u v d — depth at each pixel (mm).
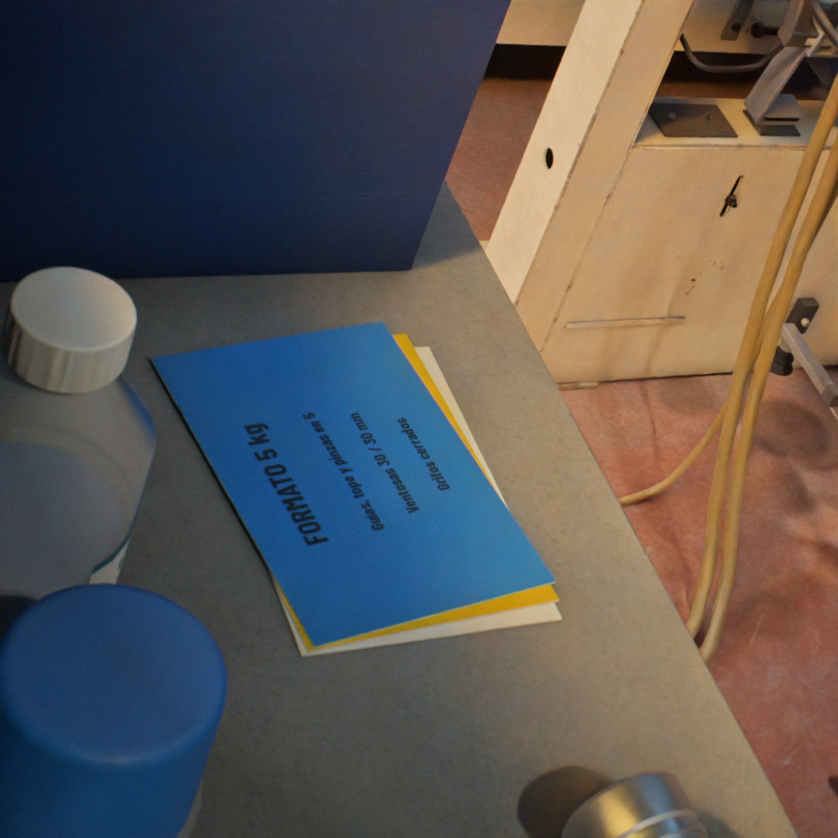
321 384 803
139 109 757
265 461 759
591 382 2940
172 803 465
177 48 745
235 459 754
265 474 754
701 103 2779
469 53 811
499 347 866
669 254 2820
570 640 750
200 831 631
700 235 2821
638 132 2662
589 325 2845
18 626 460
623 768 712
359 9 770
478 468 798
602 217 2703
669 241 2800
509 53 3577
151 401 766
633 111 2587
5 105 729
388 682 703
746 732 2536
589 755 711
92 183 771
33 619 463
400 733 688
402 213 857
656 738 728
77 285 524
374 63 792
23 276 788
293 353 811
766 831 714
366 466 777
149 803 457
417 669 713
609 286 2810
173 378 775
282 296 840
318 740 674
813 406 3106
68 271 527
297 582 719
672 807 650
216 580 711
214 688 466
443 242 908
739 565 2769
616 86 2542
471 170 3259
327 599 718
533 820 681
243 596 710
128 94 750
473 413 827
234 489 743
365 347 829
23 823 455
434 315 866
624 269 2799
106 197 779
